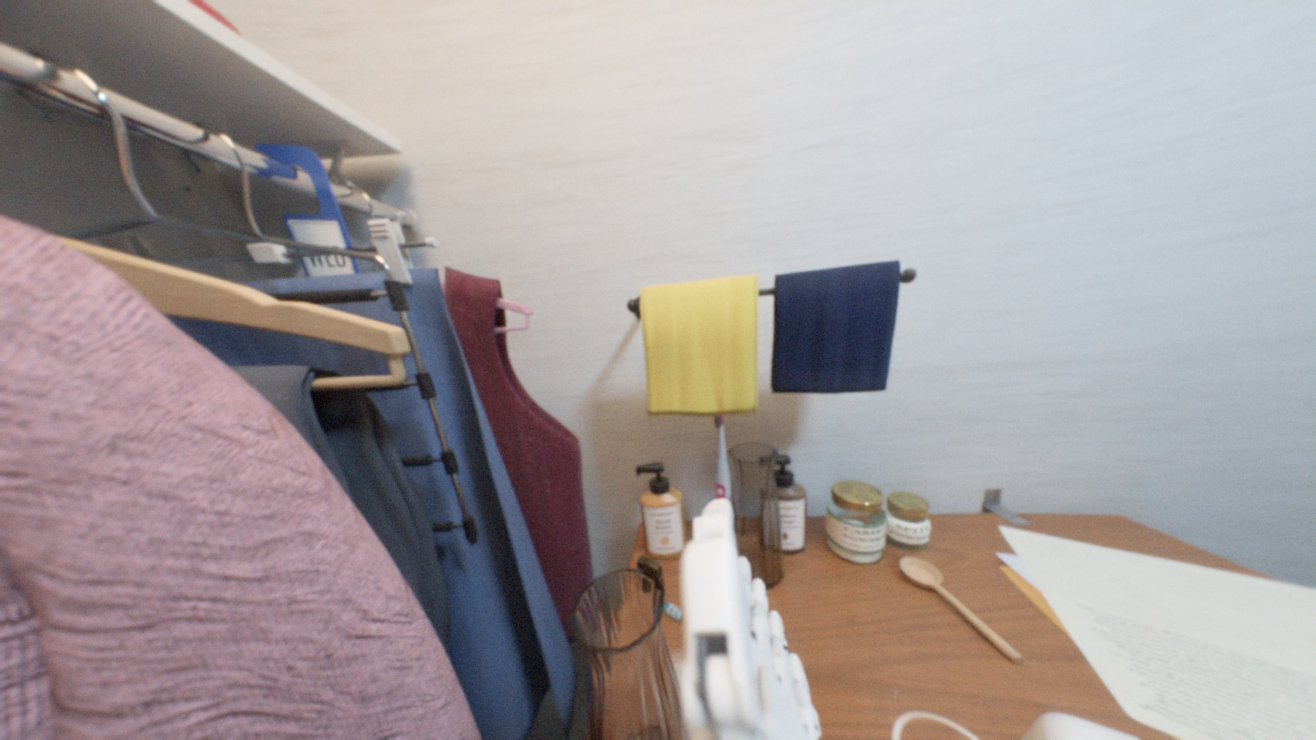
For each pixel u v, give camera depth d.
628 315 0.552
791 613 0.428
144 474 0.131
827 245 0.501
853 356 0.398
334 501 0.163
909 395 0.558
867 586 0.458
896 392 0.558
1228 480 0.565
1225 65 0.434
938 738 0.309
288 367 0.255
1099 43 0.430
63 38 0.348
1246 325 0.504
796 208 0.490
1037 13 0.424
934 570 0.460
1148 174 0.460
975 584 0.452
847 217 0.489
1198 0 0.421
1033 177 0.464
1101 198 0.468
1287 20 0.425
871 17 0.429
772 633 0.187
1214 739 0.319
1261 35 0.428
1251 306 0.497
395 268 0.341
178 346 0.140
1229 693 0.348
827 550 0.527
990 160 0.461
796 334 0.394
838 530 0.497
